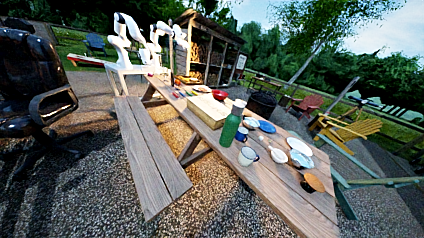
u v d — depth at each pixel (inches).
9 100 29.03
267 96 98.39
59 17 601.30
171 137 59.43
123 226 27.17
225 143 22.77
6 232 19.85
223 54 142.39
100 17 709.72
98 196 30.94
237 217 35.11
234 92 178.52
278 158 24.05
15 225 21.27
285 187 18.48
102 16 717.51
